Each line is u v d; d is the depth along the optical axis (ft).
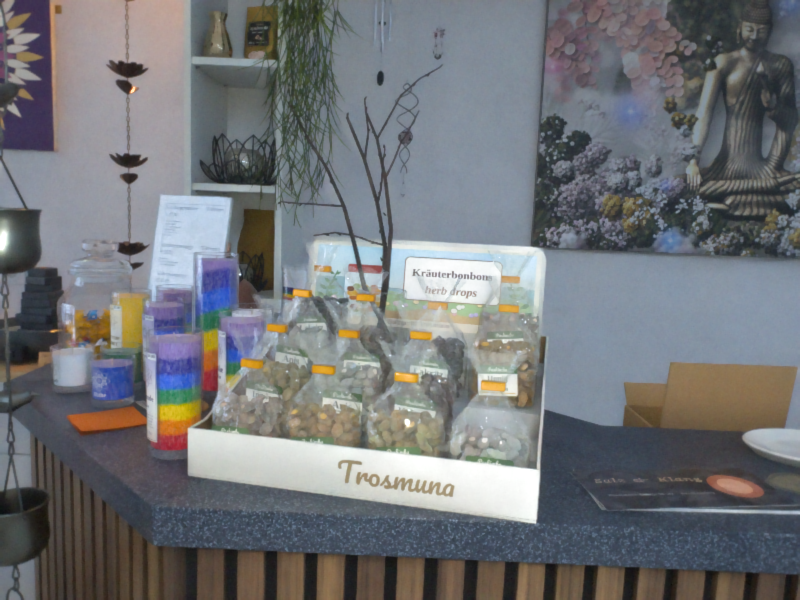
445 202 6.854
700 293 6.957
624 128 6.630
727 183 6.693
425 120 6.747
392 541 2.059
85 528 2.834
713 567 2.062
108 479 2.314
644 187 6.705
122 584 2.555
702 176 6.686
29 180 6.858
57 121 6.763
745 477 2.460
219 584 2.188
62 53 6.689
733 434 2.999
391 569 2.218
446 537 2.056
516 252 2.995
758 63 6.539
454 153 6.788
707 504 2.209
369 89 6.712
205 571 2.182
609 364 7.064
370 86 6.708
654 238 6.772
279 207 5.730
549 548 2.058
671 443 2.841
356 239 3.153
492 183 6.825
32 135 6.717
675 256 6.908
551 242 6.785
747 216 6.735
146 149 6.807
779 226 6.746
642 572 2.170
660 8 6.478
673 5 6.474
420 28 6.630
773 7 6.469
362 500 2.155
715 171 6.679
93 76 6.716
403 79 6.696
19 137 6.721
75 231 6.923
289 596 2.191
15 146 6.733
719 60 6.538
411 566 2.174
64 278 6.989
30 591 5.841
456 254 3.051
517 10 6.600
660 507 2.170
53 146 6.730
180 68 6.699
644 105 6.600
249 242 6.510
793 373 3.082
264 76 6.032
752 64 6.540
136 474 2.283
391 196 6.850
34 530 2.288
